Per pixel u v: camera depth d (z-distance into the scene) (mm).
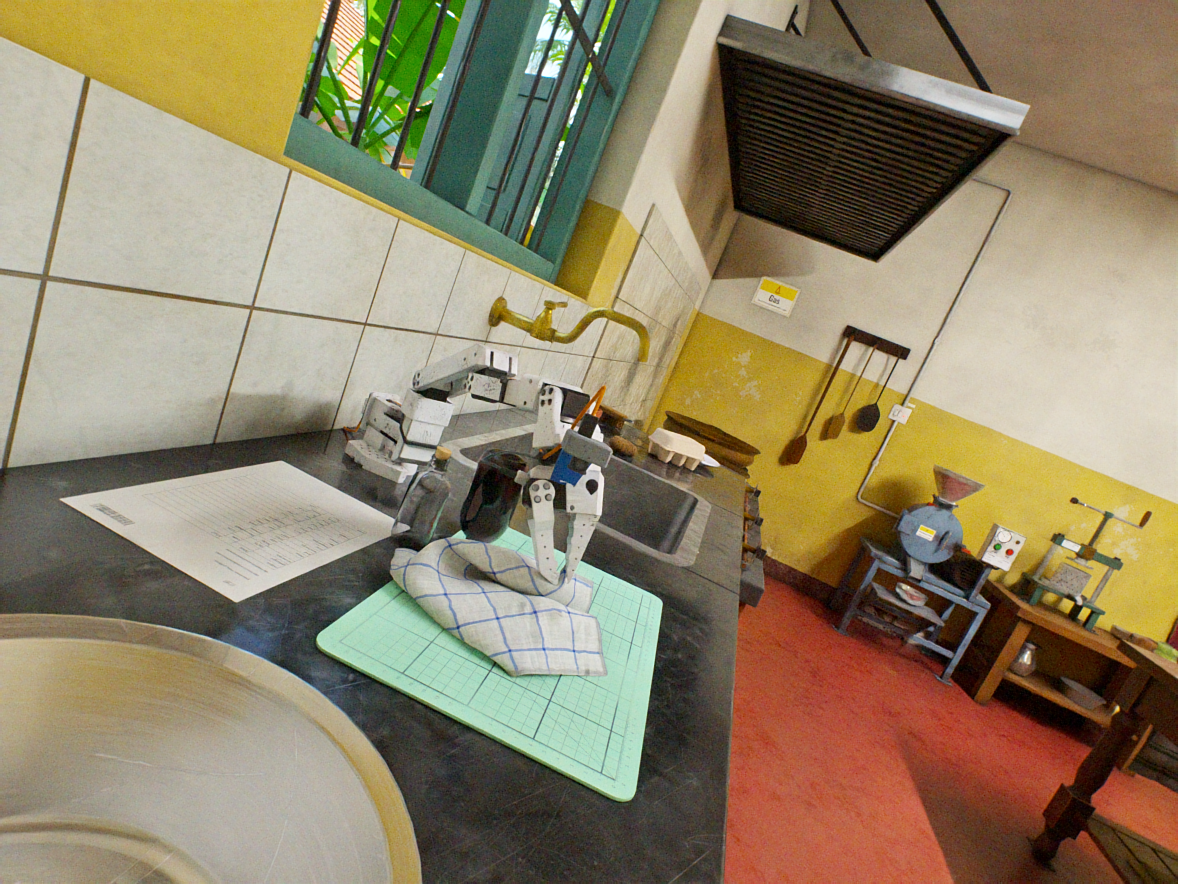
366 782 259
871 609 4143
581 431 509
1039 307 3734
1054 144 3529
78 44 431
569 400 574
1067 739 3552
